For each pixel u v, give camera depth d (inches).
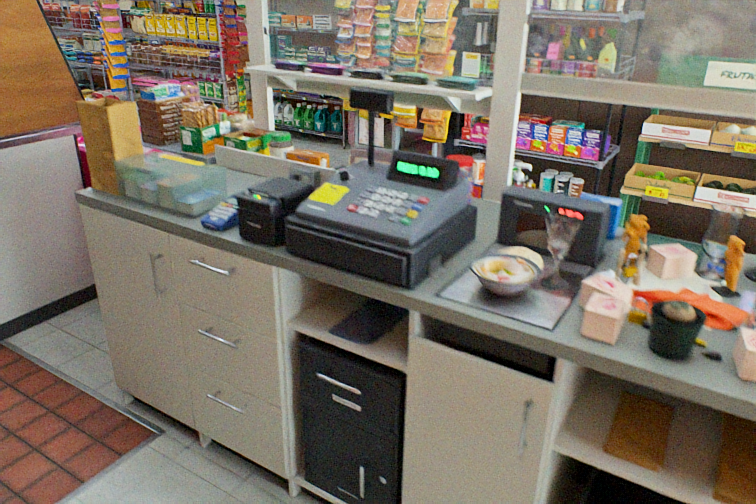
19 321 119.21
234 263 70.88
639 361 48.54
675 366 47.97
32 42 109.14
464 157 78.50
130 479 85.39
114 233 82.75
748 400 44.17
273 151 94.44
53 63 113.23
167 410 91.84
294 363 75.02
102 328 121.73
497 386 56.14
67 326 122.26
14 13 105.44
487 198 84.16
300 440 80.61
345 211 63.44
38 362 110.68
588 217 62.95
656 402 60.98
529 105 159.21
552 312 55.46
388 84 80.72
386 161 157.70
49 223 119.79
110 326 92.44
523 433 54.25
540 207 65.46
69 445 91.40
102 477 85.65
